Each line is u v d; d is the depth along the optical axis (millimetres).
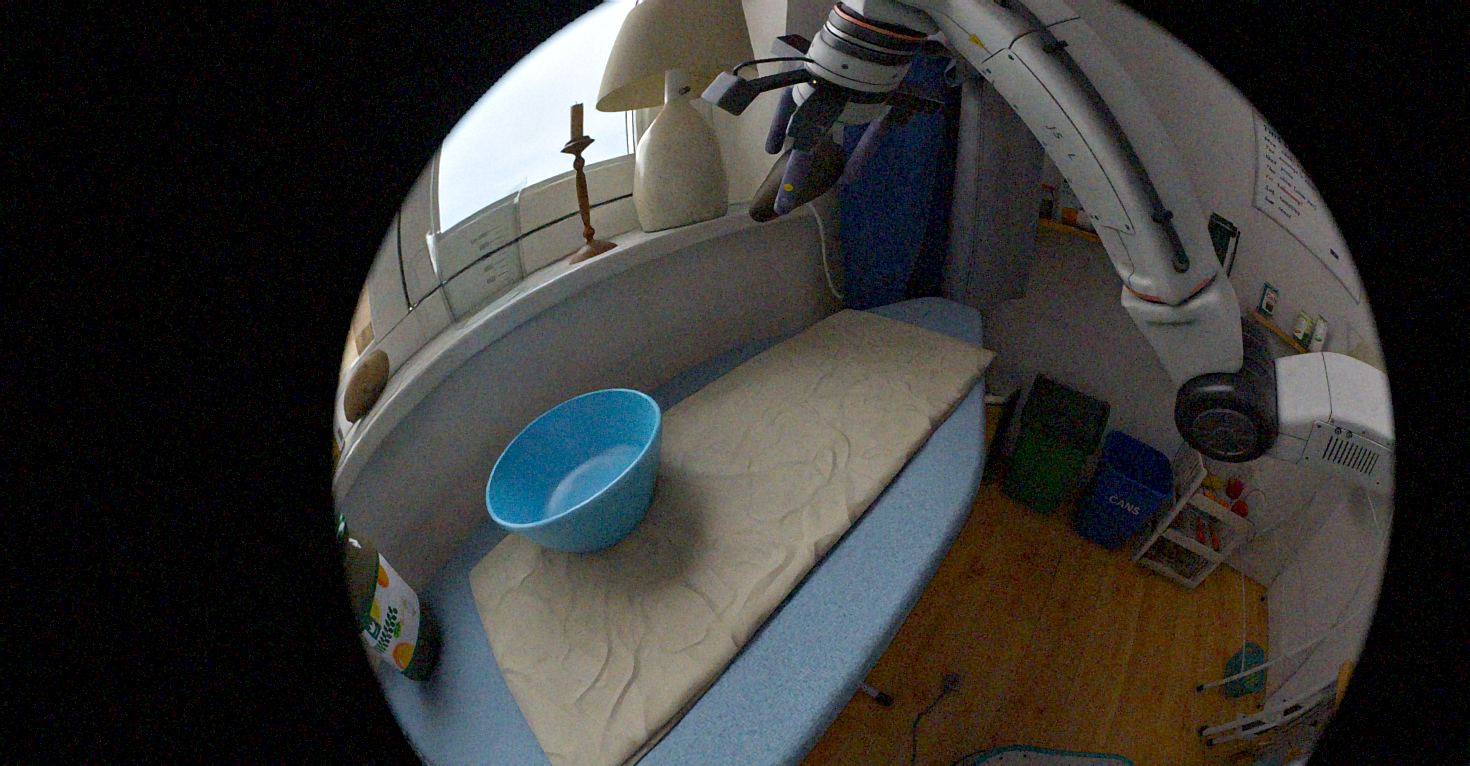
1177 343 203
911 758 799
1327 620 477
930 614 1114
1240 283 658
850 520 250
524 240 277
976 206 443
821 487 270
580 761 120
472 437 228
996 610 1118
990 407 1245
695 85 290
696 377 385
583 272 258
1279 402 166
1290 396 155
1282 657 509
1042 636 1043
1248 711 657
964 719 874
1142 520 1103
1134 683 883
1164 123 499
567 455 257
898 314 510
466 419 216
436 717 88
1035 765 574
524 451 221
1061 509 1417
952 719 876
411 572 167
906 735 847
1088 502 1235
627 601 198
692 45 165
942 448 308
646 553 225
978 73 281
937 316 511
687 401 349
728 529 242
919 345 433
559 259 336
